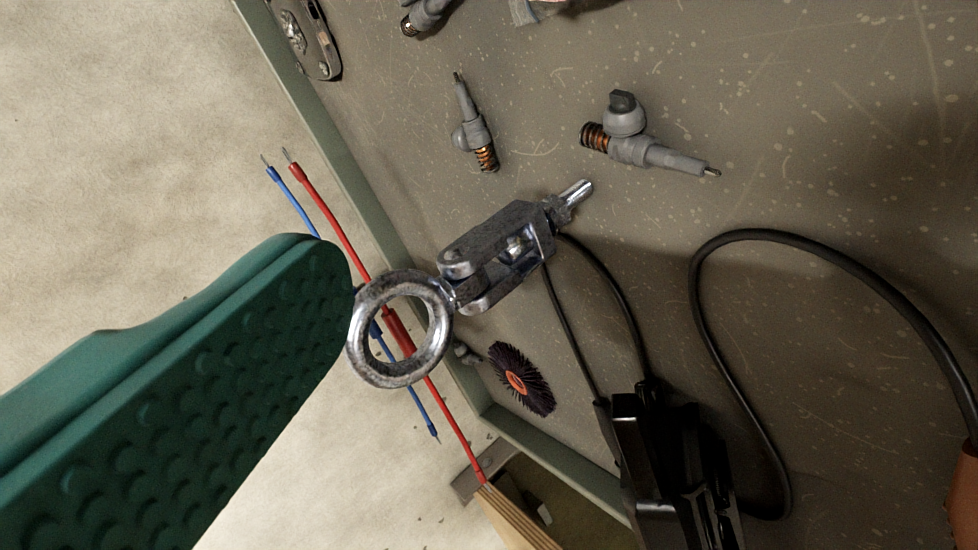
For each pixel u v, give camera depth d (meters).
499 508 0.497
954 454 0.145
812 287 0.151
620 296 0.229
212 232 0.441
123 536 0.052
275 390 0.073
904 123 0.111
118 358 0.056
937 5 0.096
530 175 0.236
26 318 0.386
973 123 0.102
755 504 0.239
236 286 0.070
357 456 0.511
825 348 0.160
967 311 0.122
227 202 0.445
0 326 0.379
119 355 0.056
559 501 0.634
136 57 0.409
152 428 0.054
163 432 0.054
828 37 0.113
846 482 0.185
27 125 0.380
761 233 0.151
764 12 0.121
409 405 0.534
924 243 0.121
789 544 0.236
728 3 0.126
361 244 0.502
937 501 0.158
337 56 0.332
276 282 0.072
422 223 0.386
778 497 0.222
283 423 0.077
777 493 0.221
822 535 0.213
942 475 0.152
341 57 0.333
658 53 0.149
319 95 0.411
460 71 0.234
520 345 0.365
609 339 0.262
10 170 0.377
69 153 0.393
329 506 0.501
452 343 0.486
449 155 0.289
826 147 0.126
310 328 0.081
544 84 0.194
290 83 0.407
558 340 0.311
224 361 0.063
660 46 0.147
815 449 0.188
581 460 0.390
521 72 0.201
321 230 0.483
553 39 0.178
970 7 0.093
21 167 0.380
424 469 0.546
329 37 0.324
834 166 0.127
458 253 0.175
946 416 0.141
